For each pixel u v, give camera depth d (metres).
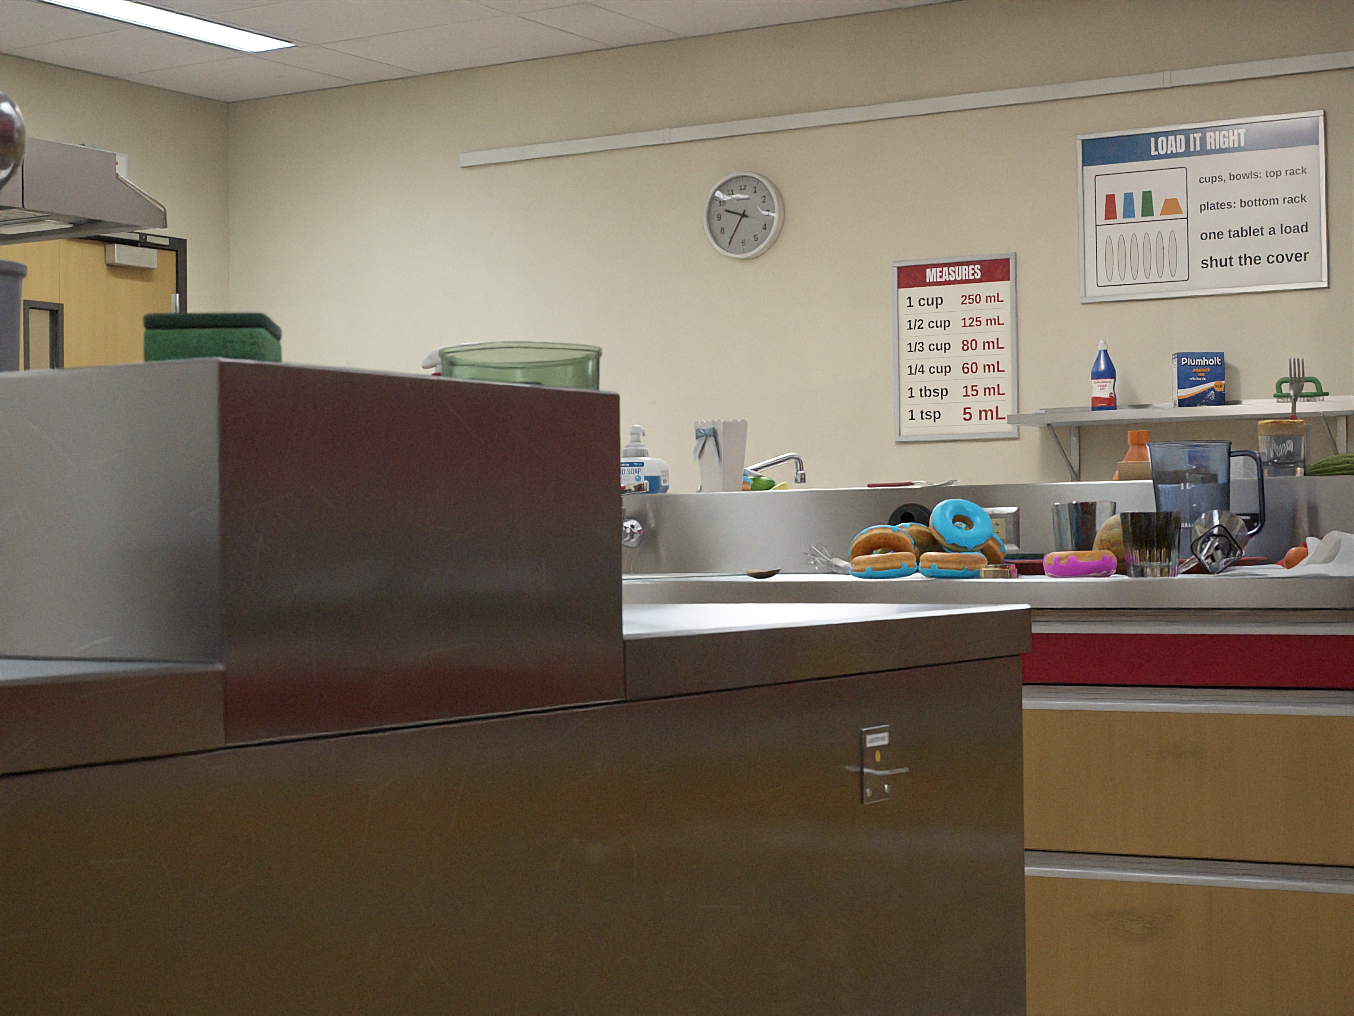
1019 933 1.963
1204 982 3.165
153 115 9.098
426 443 1.280
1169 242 7.463
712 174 8.324
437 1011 1.280
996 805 1.927
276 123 9.335
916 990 1.792
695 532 4.289
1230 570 3.436
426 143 8.960
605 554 1.431
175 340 1.250
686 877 1.506
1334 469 3.818
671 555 4.314
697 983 1.515
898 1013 1.765
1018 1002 1.959
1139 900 3.213
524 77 8.733
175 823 1.109
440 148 8.926
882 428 7.982
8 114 1.451
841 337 8.063
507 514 1.344
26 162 5.423
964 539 3.557
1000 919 1.930
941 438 7.852
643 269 8.466
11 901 1.020
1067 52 7.652
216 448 1.142
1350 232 7.182
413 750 1.267
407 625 1.263
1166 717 3.195
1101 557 3.310
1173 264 7.456
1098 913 3.243
